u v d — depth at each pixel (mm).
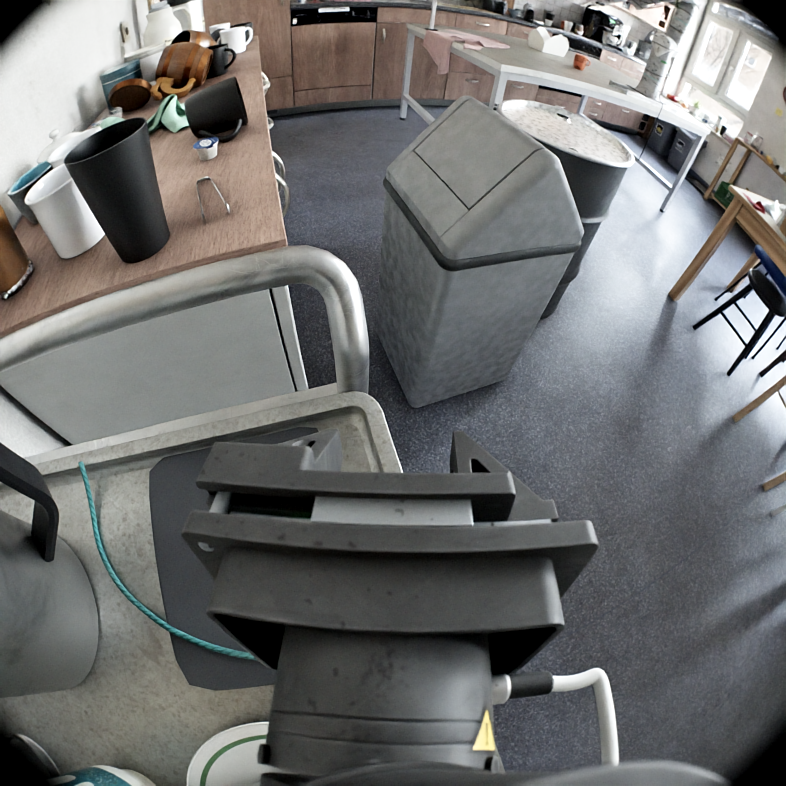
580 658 879
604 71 1720
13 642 101
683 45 2081
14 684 92
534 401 1308
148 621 201
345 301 242
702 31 1797
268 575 81
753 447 1275
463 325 927
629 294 1656
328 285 237
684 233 2112
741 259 2130
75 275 315
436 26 1779
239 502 106
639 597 971
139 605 202
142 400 488
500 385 1330
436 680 66
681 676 809
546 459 1202
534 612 72
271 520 90
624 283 1694
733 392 1423
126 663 181
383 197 1851
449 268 729
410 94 2468
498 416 1269
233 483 99
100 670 172
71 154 221
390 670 66
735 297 1330
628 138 3060
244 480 100
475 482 99
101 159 212
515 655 99
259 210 368
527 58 1389
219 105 417
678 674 815
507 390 1322
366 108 2557
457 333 949
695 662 828
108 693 164
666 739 684
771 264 1330
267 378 545
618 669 851
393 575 82
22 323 284
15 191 323
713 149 2473
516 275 826
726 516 1109
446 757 52
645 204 2220
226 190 389
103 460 239
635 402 1340
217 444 111
